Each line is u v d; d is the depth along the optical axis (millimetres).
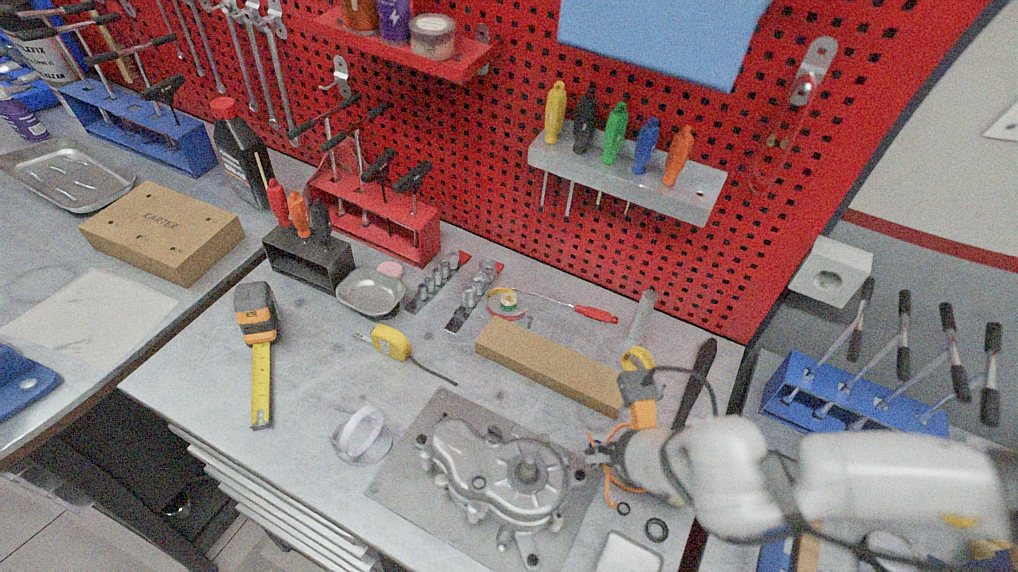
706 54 602
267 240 1047
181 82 1179
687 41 603
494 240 1204
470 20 888
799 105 776
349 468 861
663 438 622
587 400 942
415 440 876
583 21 641
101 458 1105
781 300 1002
